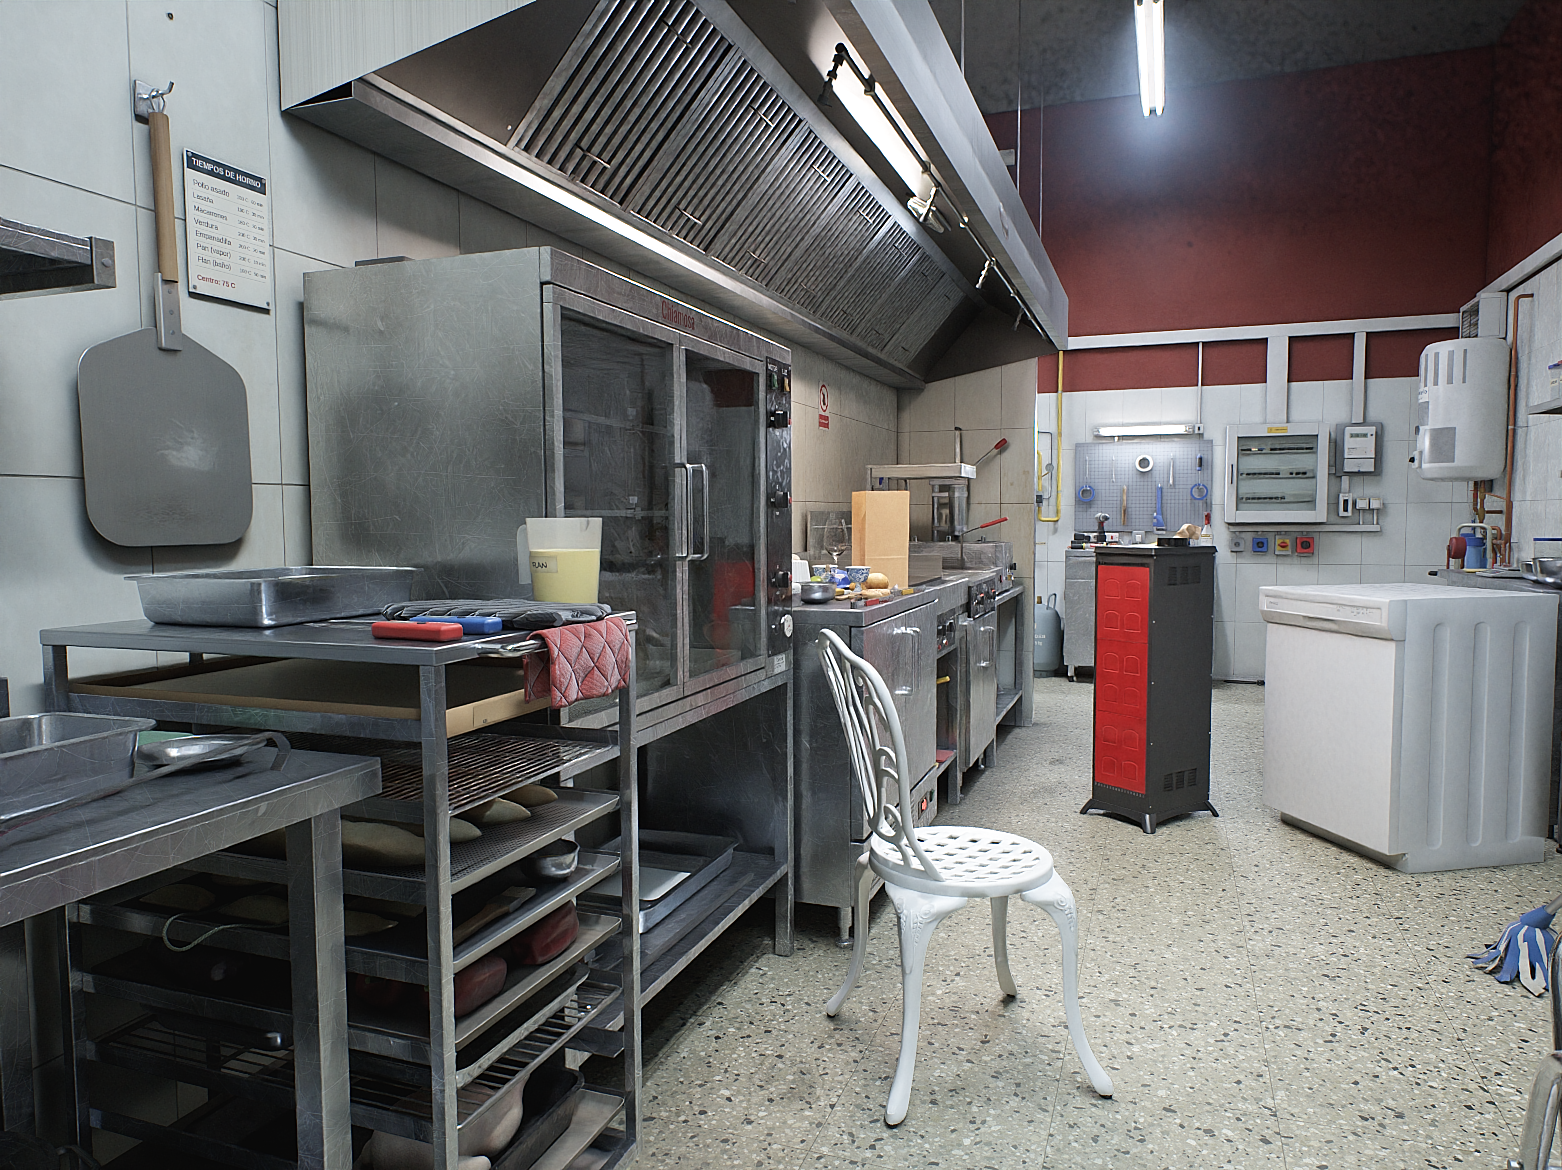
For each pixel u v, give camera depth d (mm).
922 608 3289
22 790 904
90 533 1473
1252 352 6975
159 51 1559
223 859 1289
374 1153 1361
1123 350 7255
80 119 1449
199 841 932
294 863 1108
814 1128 1948
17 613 1381
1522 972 2523
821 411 4532
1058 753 4985
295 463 1816
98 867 844
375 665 1635
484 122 2025
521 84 2025
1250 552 7052
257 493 1741
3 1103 1303
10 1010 1309
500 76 1972
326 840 1114
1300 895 3119
